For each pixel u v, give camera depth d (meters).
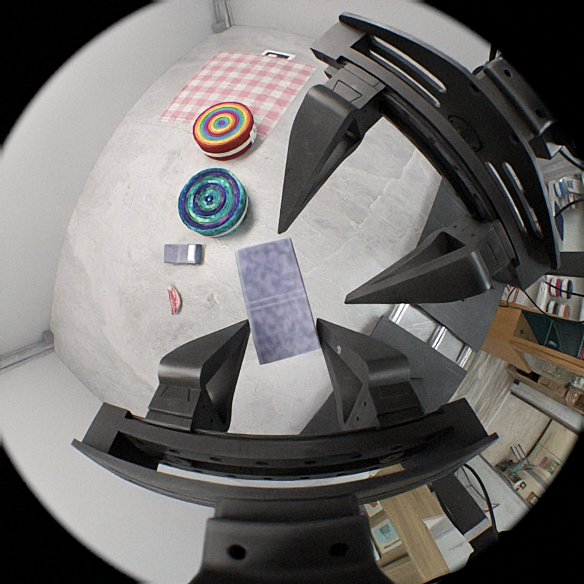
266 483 0.483
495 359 1.432
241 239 0.397
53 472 0.137
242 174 0.380
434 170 0.380
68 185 0.305
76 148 0.260
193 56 0.313
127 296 0.405
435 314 0.397
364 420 0.068
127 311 0.409
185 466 0.058
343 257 0.405
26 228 0.222
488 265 0.060
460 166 0.052
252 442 0.052
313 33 0.291
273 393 0.438
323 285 0.411
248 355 0.425
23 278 0.257
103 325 0.412
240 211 0.338
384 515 0.675
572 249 0.396
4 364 0.181
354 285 0.412
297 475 0.059
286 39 0.313
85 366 0.427
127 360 0.425
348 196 0.389
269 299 0.127
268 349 0.122
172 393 0.064
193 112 0.351
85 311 0.406
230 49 0.316
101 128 0.293
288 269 0.131
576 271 0.102
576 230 0.353
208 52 0.314
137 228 0.386
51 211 0.287
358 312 0.419
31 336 0.321
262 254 0.132
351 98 0.053
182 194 0.323
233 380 0.106
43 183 0.218
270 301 0.127
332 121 0.057
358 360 0.077
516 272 0.055
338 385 0.102
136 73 0.245
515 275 0.057
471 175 0.051
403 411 0.058
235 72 0.334
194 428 0.056
